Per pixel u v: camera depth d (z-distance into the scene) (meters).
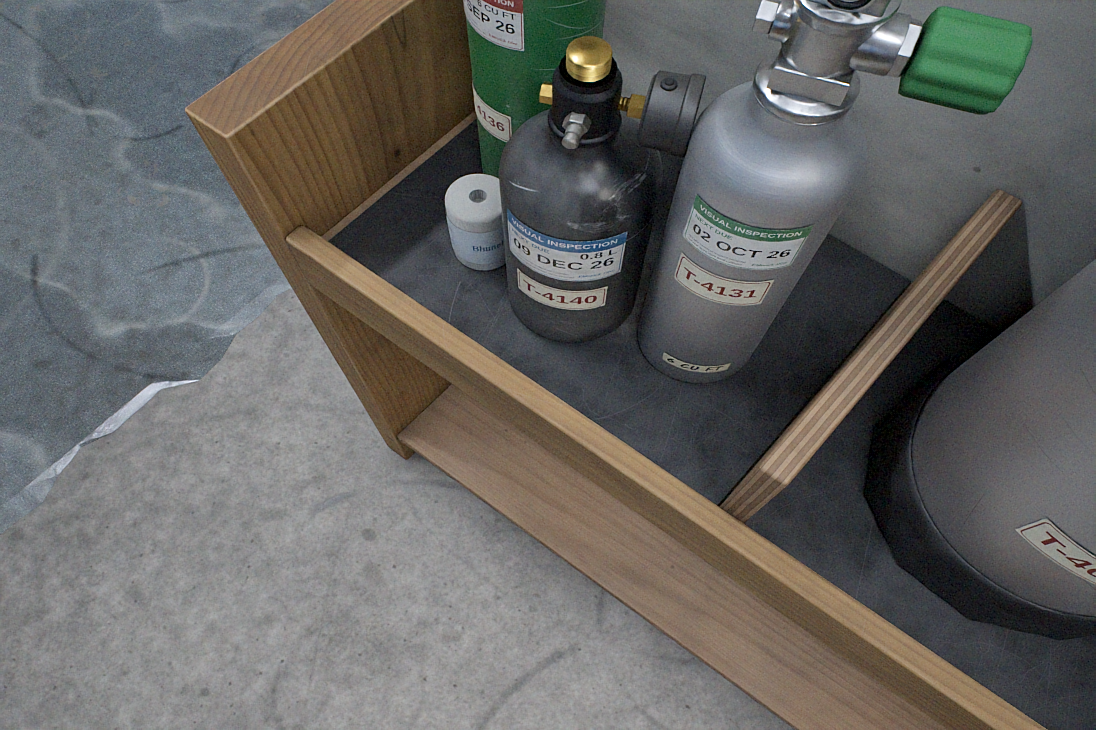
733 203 0.402
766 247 0.426
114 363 1.288
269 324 1.320
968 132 0.518
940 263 0.513
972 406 0.462
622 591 1.045
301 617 1.143
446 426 1.130
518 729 1.089
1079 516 0.398
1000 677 0.539
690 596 1.043
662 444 0.600
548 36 0.496
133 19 1.568
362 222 0.673
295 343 1.307
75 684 1.106
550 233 0.483
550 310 0.578
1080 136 0.474
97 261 1.360
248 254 1.367
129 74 1.515
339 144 0.613
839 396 0.477
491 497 1.091
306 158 0.595
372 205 0.679
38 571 1.165
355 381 0.952
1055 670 0.541
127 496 1.208
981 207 0.531
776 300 0.498
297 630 1.136
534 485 1.098
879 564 0.567
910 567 0.552
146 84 1.506
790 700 0.996
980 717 0.505
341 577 1.165
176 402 1.266
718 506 0.587
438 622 1.142
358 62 0.569
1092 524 0.394
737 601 1.041
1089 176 0.491
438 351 0.613
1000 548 0.469
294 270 0.696
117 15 1.571
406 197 0.683
